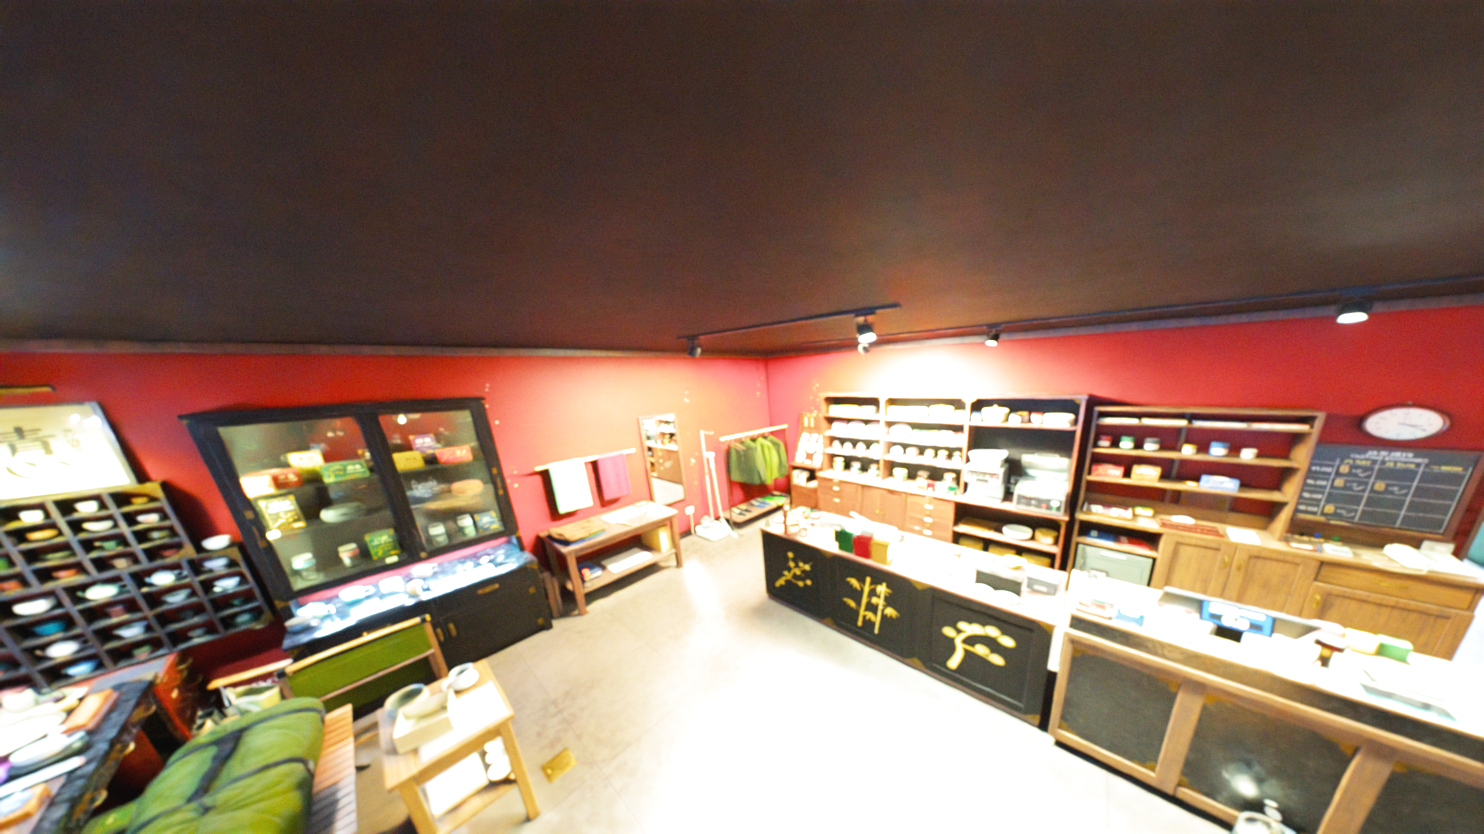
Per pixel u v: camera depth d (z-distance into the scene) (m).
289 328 1.531
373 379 2.273
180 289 0.910
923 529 3.618
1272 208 0.665
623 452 3.445
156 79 0.305
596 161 0.443
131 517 1.734
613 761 1.800
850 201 0.574
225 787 1.250
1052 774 1.669
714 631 2.686
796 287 1.141
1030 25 0.287
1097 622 1.537
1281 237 0.833
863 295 1.304
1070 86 0.352
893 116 0.384
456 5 0.255
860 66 0.319
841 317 1.823
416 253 0.726
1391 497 2.114
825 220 0.642
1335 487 2.229
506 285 0.989
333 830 1.283
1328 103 0.390
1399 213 0.713
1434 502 2.032
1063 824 1.487
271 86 0.316
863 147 0.436
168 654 1.808
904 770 1.710
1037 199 0.592
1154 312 2.100
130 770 1.615
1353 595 2.078
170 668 1.738
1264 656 1.299
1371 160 0.510
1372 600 2.041
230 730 1.460
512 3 0.255
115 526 1.714
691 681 2.254
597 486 3.409
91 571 1.633
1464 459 1.946
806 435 4.701
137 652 1.755
